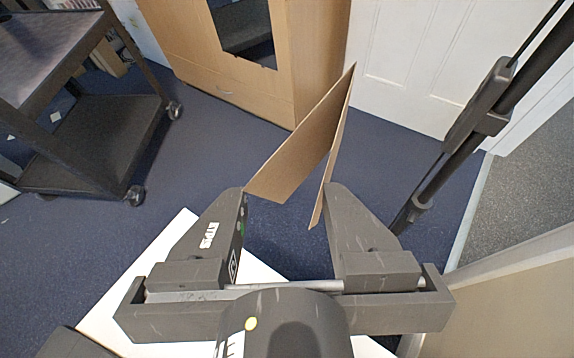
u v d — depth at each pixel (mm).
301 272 1113
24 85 859
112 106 1489
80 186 1210
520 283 520
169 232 466
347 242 139
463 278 725
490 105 218
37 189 1220
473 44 996
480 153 1348
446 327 717
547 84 992
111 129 1391
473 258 1085
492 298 583
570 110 1445
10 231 1337
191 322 114
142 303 123
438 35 1029
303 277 1102
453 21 966
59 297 1142
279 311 92
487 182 1260
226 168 1433
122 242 1254
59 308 1118
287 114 1347
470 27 961
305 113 1422
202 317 112
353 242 139
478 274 657
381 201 1254
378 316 113
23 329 1086
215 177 1407
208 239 146
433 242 1133
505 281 569
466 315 650
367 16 1129
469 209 1194
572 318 375
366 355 349
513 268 546
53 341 377
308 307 95
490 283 621
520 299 497
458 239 1128
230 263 139
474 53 1017
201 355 364
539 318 431
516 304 500
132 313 110
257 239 1206
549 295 436
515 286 529
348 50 1309
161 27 1403
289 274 1113
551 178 1243
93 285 1157
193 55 1433
